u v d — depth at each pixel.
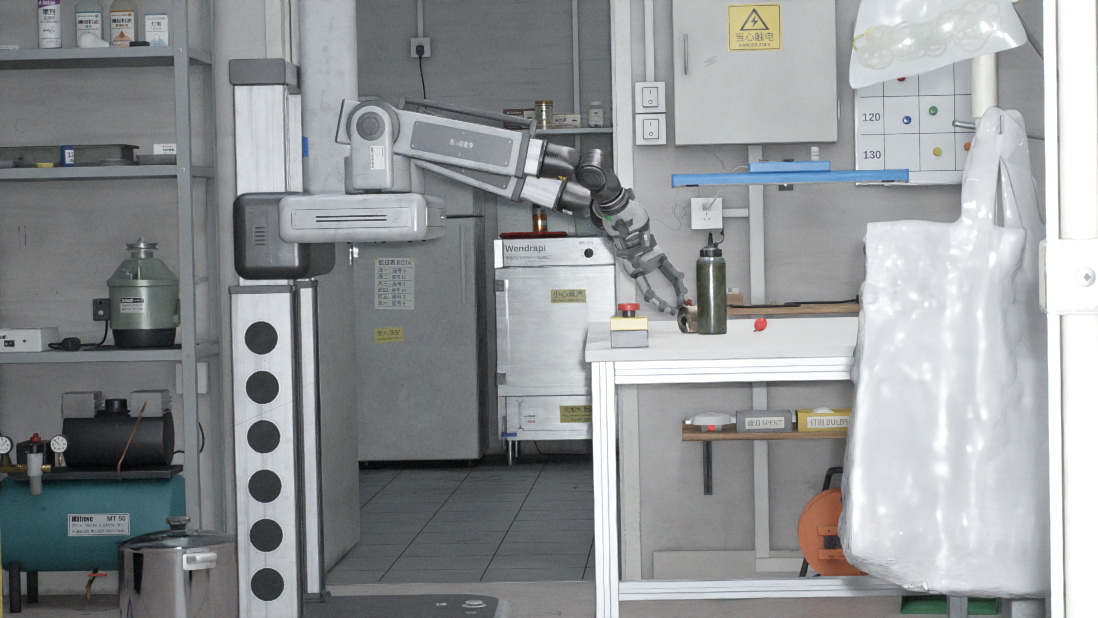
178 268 7.009
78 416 6.747
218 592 6.003
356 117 4.655
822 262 6.907
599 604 4.361
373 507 9.089
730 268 6.922
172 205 7.003
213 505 7.030
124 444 6.715
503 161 4.683
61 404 7.043
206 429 7.022
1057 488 1.036
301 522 4.791
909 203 6.888
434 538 8.146
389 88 11.065
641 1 6.907
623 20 6.908
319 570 5.085
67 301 7.030
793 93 6.751
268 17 6.963
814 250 6.907
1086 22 1.028
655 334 4.914
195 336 6.609
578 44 11.011
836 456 6.926
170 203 7.003
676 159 6.919
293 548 4.730
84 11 6.896
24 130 7.018
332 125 4.872
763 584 5.547
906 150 6.870
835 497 6.710
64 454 6.734
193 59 6.718
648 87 6.882
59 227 7.024
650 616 6.437
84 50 6.580
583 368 10.477
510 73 11.032
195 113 6.989
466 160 4.688
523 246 10.516
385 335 10.462
